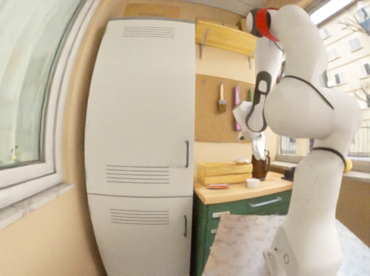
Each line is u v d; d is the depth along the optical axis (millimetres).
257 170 846
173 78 712
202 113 1156
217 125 1178
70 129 598
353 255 105
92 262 598
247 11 1215
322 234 147
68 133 581
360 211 354
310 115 184
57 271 277
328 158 182
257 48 431
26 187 295
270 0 942
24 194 278
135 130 673
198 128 1147
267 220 404
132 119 671
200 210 701
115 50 653
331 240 129
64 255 373
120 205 648
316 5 539
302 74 192
